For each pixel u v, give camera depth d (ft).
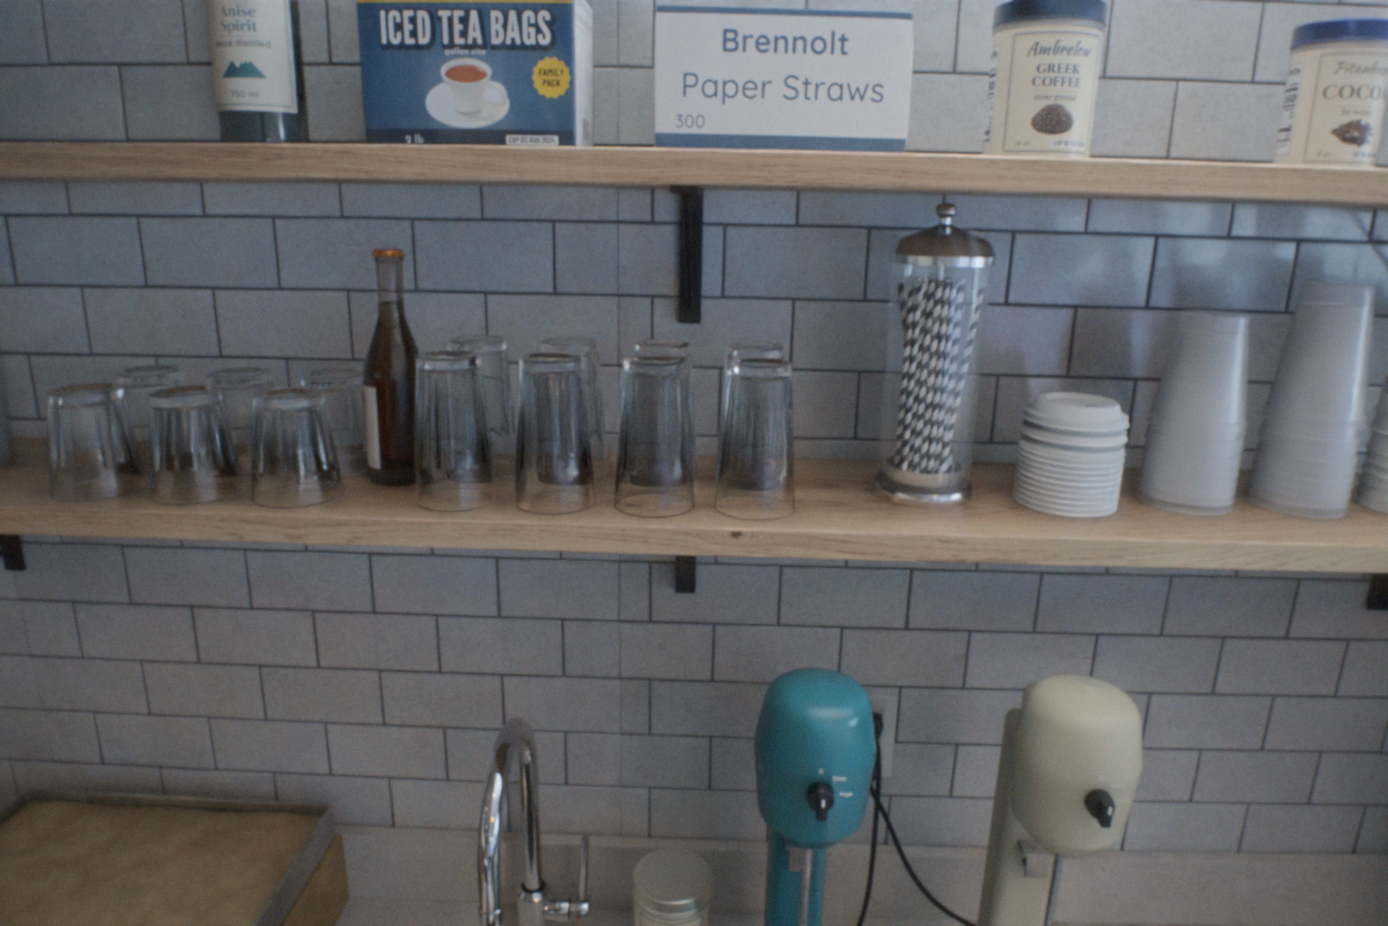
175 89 3.141
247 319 3.354
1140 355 3.300
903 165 2.379
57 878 3.323
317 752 3.850
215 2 2.585
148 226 3.271
